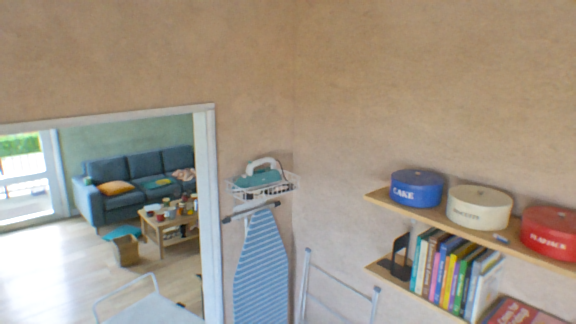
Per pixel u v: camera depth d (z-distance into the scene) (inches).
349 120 73.97
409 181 57.41
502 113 53.12
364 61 68.86
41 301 144.54
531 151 51.27
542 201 51.36
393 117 66.43
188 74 67.23
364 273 78.34
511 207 50.33
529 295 54.82
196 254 177.37
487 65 53.45
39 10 51.37
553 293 52.40
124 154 221.61
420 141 63.37
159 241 170.09
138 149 230.14
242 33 72.39
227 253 82.37
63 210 210.69
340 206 80.02
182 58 65.85
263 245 82.24
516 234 49.26
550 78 48.16
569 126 47.58
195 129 75.16
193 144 253.43
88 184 192.99
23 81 52.02
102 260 171.67
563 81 47.20
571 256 42.98
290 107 84.52
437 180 57.98
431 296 57.69
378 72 67.06
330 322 89.35
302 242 91.79
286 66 81.13
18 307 141.20
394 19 62.89
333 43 73.48
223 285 83.72
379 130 69.13
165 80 64.80
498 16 51.30
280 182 80.84
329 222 83.42
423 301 58.26
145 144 232.24
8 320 134.64
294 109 85.30
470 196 52.01
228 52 71.38
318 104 79.44
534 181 51.65
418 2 59.29
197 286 154.41
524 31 49.36
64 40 54.02
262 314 87.32
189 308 141.73
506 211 49.69
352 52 70.49
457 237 56.75
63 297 146.91
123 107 61.34
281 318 92.11
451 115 58.62
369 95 69.38
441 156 61.06
